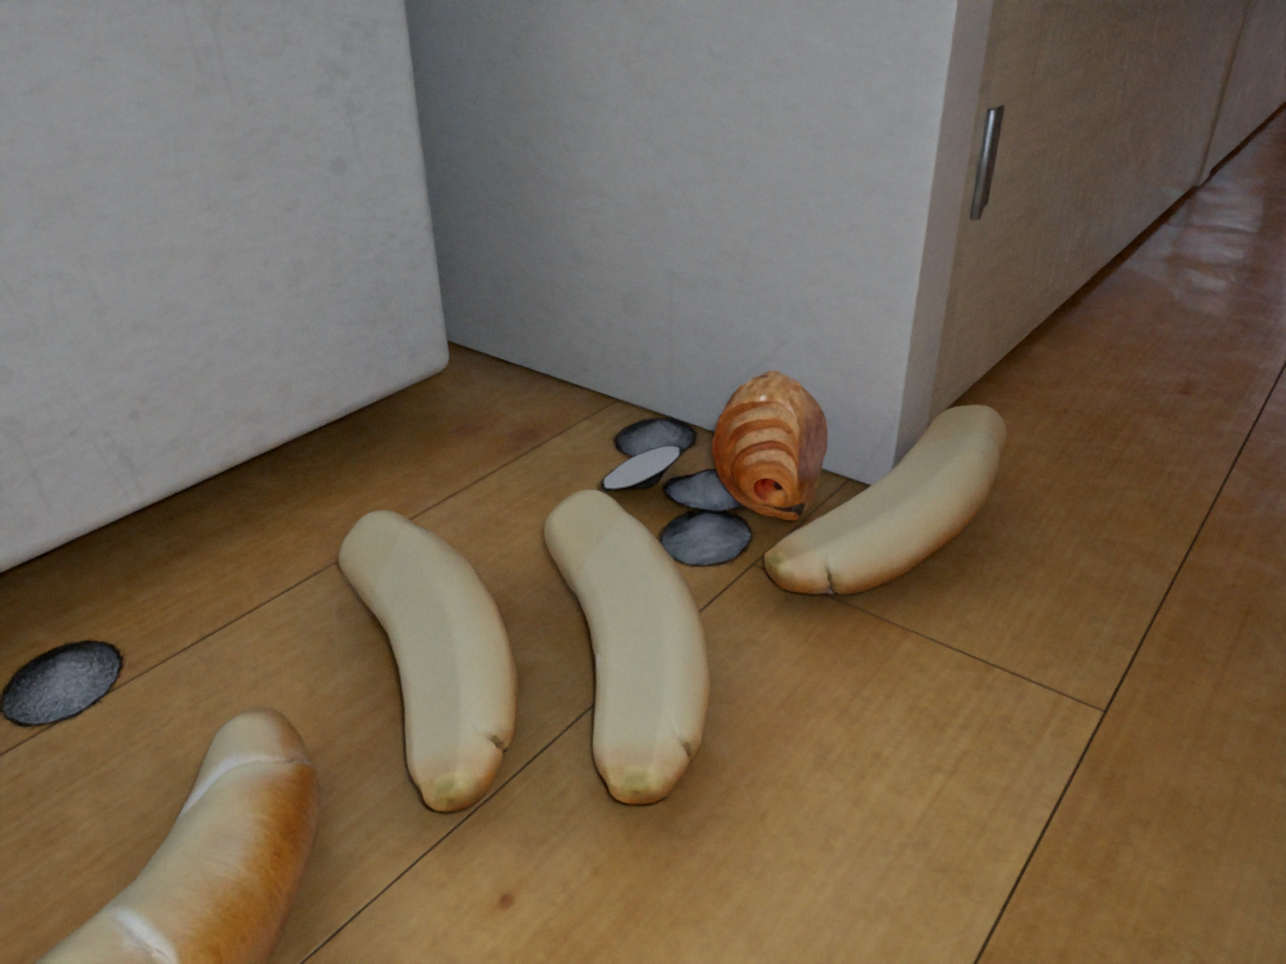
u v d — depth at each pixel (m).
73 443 0.494
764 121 0.556
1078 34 0.662
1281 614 0.507
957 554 0.556
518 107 0.665
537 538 0.574
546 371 0.761
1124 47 0.759
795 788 0.414
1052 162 0.705
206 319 0.530
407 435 0.684
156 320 0.508
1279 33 1.334
